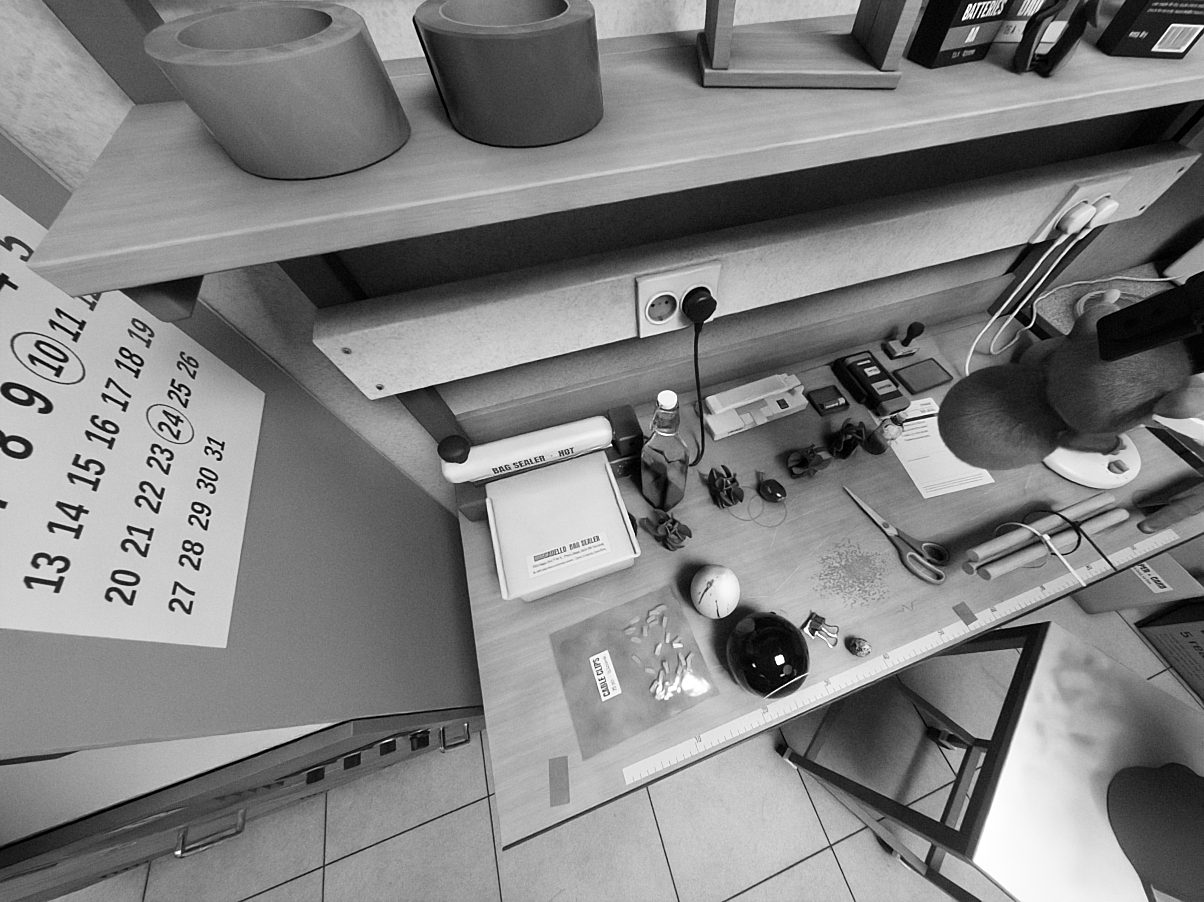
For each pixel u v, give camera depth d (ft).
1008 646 2.237
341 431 1.906
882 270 1.911
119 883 3.475
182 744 1.344
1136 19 1.043
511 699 1.747
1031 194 1.824
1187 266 3.121
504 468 1.899
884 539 2.134
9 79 0.908
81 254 0.609
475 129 0.781
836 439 2.371
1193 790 1.500
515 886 3.493
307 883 3.488
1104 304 2.315
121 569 0.888
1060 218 1.973
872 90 0.965
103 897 3.431
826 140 0.845
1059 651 1.930
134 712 0.837
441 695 2.043
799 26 1.207
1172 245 3.421
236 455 1.278
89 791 1.279
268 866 3.539
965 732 3.535
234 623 1.105
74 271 0.618
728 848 3.633
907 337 2.688
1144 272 3.331
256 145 0.674
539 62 0.696
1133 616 4.687
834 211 1.695
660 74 1.001
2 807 1.258
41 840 1.257
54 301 0.923
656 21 1.188
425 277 1.571
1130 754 1.728
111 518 0.900
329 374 1.776
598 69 0.798
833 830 3.702
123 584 0.883
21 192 0.931
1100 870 1.542
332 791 3.803
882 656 1.848
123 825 1.320
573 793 1.588
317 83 0.641
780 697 1.594
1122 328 0.795
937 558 2.086
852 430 2.489
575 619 1.915
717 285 1.605
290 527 1.410
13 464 0.773
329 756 1.631
